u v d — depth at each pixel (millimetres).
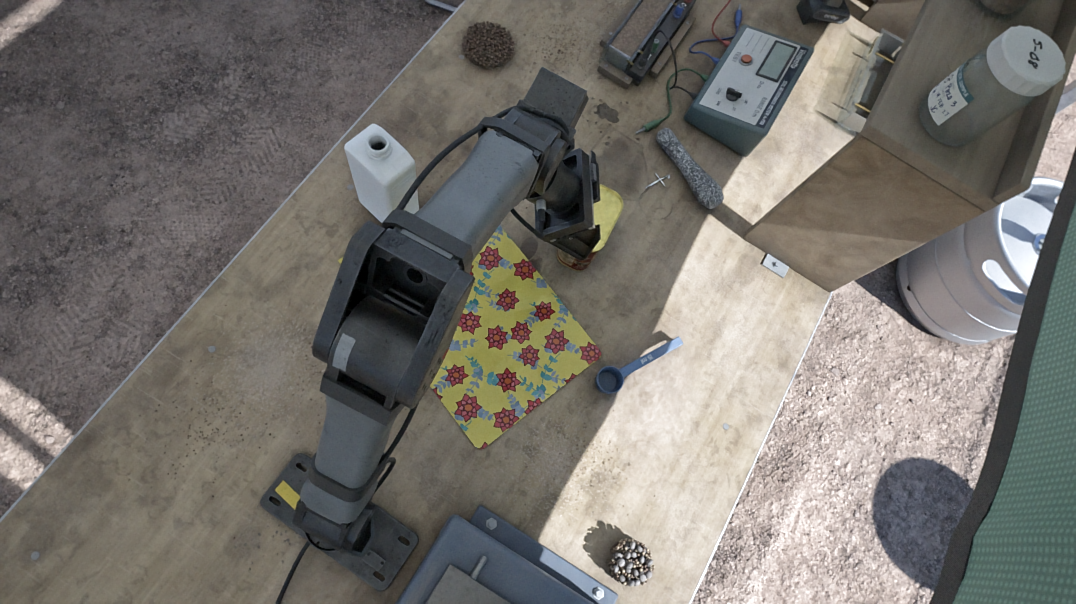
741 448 833
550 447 794
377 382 437
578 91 623
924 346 1852
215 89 1742
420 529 740
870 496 1683
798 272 926
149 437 724
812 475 1676
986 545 517
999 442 582
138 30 1760
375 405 453
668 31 1000
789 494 1650
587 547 764
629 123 963
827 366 1782
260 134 1722
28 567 667
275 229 823
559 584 667
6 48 1682
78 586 669
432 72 935
